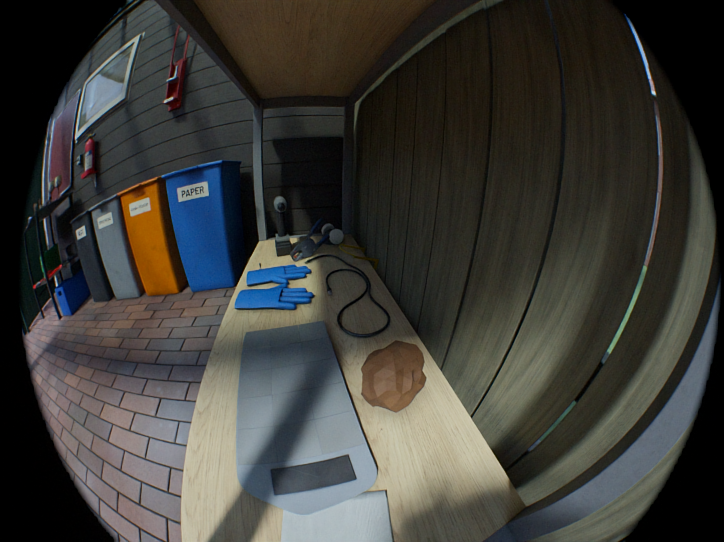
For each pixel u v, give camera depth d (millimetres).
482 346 366
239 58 368
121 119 510
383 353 359
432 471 248
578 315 181
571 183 172
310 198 1279
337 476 229
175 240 829
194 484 163
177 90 640
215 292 918
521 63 175
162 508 134
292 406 325
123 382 354
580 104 120
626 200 101
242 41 288
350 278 767
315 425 300
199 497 149
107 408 236
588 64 77
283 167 1150
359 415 338
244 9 172
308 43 379
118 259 637
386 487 229
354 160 1200
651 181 61
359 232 1216
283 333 482
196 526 103
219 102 837
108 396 271
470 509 183
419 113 482
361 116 984
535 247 246
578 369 173
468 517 172
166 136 777
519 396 270
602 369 137
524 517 122
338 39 374
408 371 341
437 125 422
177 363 520
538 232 237
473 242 375
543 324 236
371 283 744
